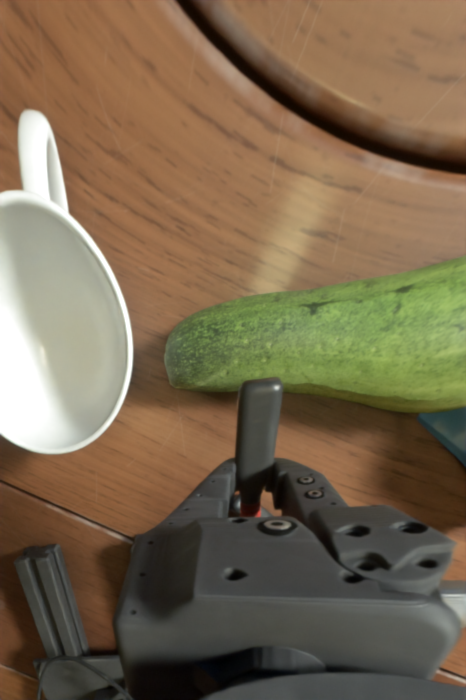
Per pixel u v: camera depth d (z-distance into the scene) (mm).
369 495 280
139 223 235
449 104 214
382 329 205
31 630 398
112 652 393
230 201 226
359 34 211
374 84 213
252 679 79
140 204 232
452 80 213
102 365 262
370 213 223
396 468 270
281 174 222
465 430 252
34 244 217
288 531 90
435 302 201
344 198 222
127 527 324
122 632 93
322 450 271
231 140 221
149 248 238
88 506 321
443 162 221
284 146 219
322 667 86
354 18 210
